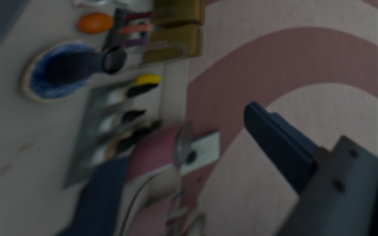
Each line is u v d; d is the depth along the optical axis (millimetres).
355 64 750
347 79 703
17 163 194
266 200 456
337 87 674
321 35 787
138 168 348
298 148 79
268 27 739
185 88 533
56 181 228
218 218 419
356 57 771
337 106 634
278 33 736
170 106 498
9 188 186
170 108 496
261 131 99
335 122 603
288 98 606
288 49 708
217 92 561
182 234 354
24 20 216
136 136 308
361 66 753
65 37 261
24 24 215
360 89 694
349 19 886
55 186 226
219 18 704
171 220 351
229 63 619
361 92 688
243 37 686
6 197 183
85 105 279
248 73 617
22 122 202
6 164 186
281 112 577
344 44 793
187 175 444
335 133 584
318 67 699
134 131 315
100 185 54
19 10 212
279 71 649
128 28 365
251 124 109
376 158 63
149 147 372
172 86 525
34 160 209
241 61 634
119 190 53
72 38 272
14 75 200
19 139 198
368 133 611
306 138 86
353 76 717
